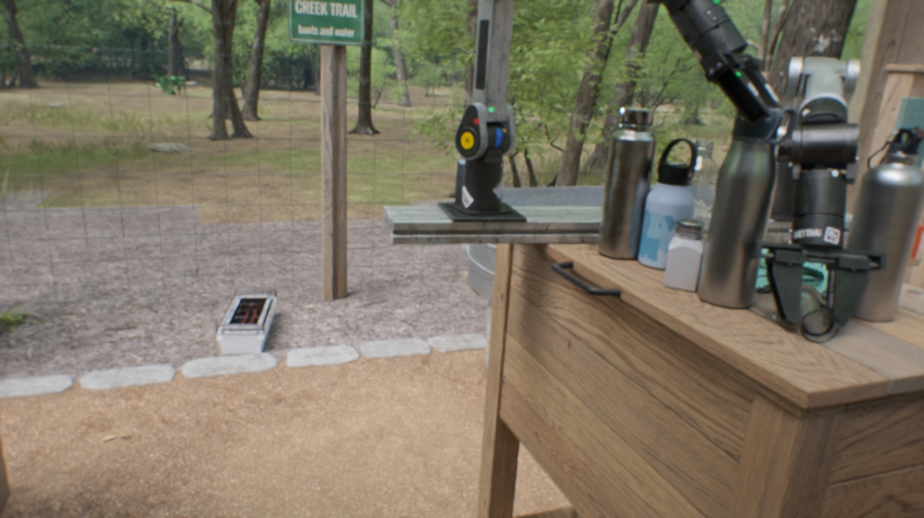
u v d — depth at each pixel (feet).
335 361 8.743
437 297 11.442
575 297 3.603
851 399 2.217
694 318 2.723
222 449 6.736
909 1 11.767
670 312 2.779
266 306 9.642
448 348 9.335
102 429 6.970
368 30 32.158
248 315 9.726
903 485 2.573
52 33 63.773
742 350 2.428
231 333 8.776
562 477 3.854
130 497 5.945
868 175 2.728
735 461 2.538
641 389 3.080
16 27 49.598
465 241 3.636
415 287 11.887
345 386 8.164
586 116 16.600
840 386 2.185
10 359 8.390
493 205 3.706
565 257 3.574
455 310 10.886
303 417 7.413
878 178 2.679
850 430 2.355
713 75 2.610
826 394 2.164
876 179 2.685
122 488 6.059
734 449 2.535
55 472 6.233
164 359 8.618
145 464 6.426
